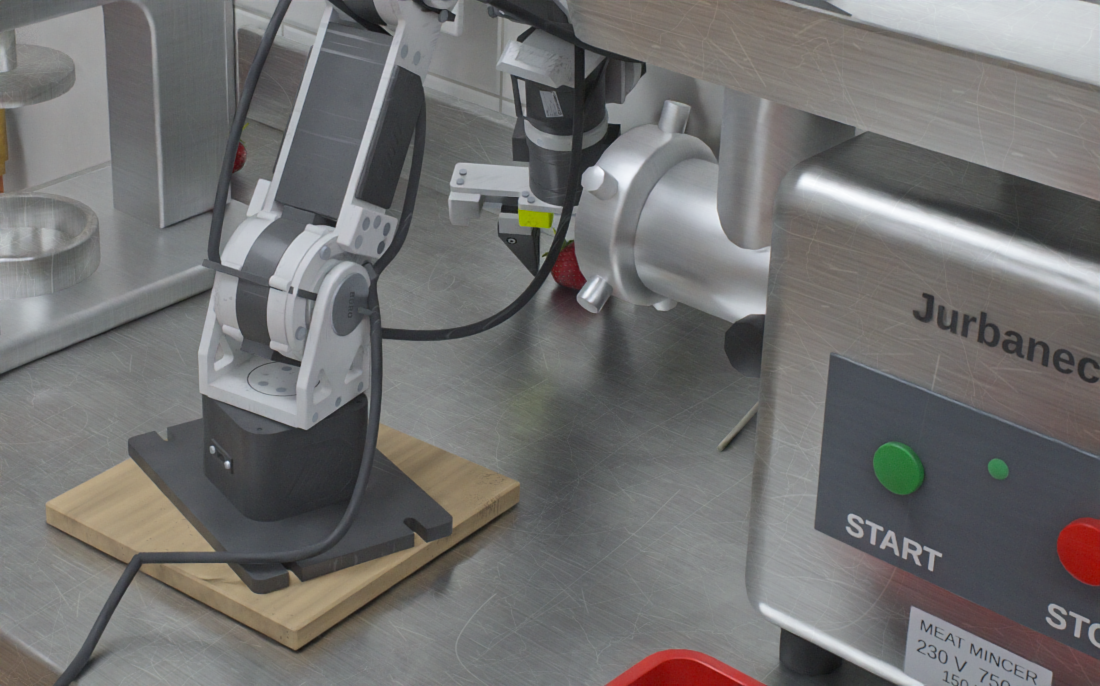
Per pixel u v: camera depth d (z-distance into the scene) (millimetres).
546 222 1511
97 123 2054
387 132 1235
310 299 1212
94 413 1406
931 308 1013
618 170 1245
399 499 1267
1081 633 1005
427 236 1665
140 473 1309
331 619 1186
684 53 1073
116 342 1498
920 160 1062
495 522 1290
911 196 1025
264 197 1252
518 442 1377
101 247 1588
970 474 1022
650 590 1227
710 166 1249
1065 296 964
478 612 1205
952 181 1038
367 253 1236
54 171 2127
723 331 1523
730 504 1312
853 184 1041
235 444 1239
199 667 1156
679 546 1269
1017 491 1007
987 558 1029
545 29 1287
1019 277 978
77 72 2053
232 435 1240
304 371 1212
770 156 1165
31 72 1494
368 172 1227
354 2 1238
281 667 1157
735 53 1048
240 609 1188
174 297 1547
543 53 1410
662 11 1069
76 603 1210
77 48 2042
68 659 1162
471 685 1144
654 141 1254
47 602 1211
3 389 1435
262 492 1235
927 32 1132
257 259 1216
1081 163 937
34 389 1435
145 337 1505
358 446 1256
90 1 1505
